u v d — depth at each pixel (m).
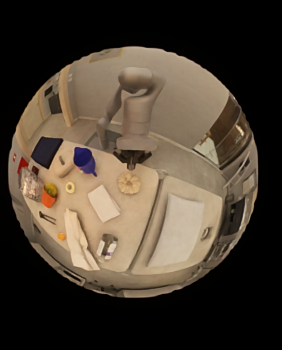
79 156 0.422
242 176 0.802
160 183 0.543
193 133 1.122
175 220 0.374
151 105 0.168
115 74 0.611
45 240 0.499
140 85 0.127
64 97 0.724
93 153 0.531
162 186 0.524
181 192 0.510
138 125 0.203
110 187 0.466
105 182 0.471
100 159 0.519
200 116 0.817
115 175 0.494
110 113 0.513
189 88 0.535
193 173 1.346
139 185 0.473
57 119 1.478
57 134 1.288
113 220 0.405
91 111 1.297
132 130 0.213
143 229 0.419
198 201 0.460
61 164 0.395
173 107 0.910
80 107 1.211
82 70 0.386
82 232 0.327
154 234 0.405
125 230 0.395
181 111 0.910
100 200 0.414
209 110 0.641
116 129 1.453
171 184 0.523
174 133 1.289
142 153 0.309
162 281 0.476
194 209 0.406
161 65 0.353
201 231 0.413
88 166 0.388
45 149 0.462
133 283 0.476
